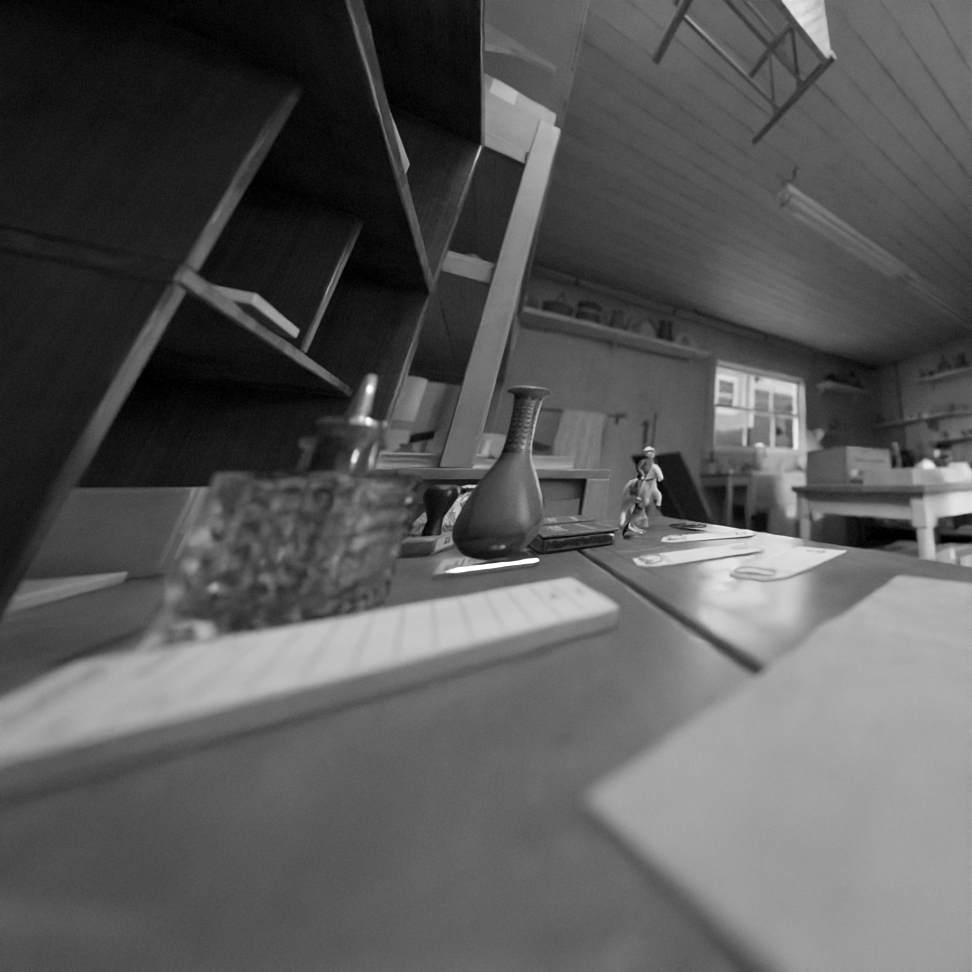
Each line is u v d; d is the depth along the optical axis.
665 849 0.062
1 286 0.171
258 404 0.422
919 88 1.697
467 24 0.474
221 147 0.227
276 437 0.425
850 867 0.059
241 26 0.227
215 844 0.065
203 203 0.217
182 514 0.284
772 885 0.056
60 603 0.207
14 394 0.167
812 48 1.135
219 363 0.337
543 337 2.981
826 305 3.795
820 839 0.064
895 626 0.154
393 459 0.606
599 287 3.233
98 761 0.081
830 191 2.297
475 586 0.237
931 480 1.620
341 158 0.322
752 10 1.316
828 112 1.800
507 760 0.085
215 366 0.344
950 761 0.081
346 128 0.295
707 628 0.162
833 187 2.265
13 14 0.188
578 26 1.033
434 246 0.567
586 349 3.185
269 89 0.246
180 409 0.387
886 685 0.111
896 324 4.303
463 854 0.063
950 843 0.062
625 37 1.475
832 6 1.393
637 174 2.134
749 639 0.149
